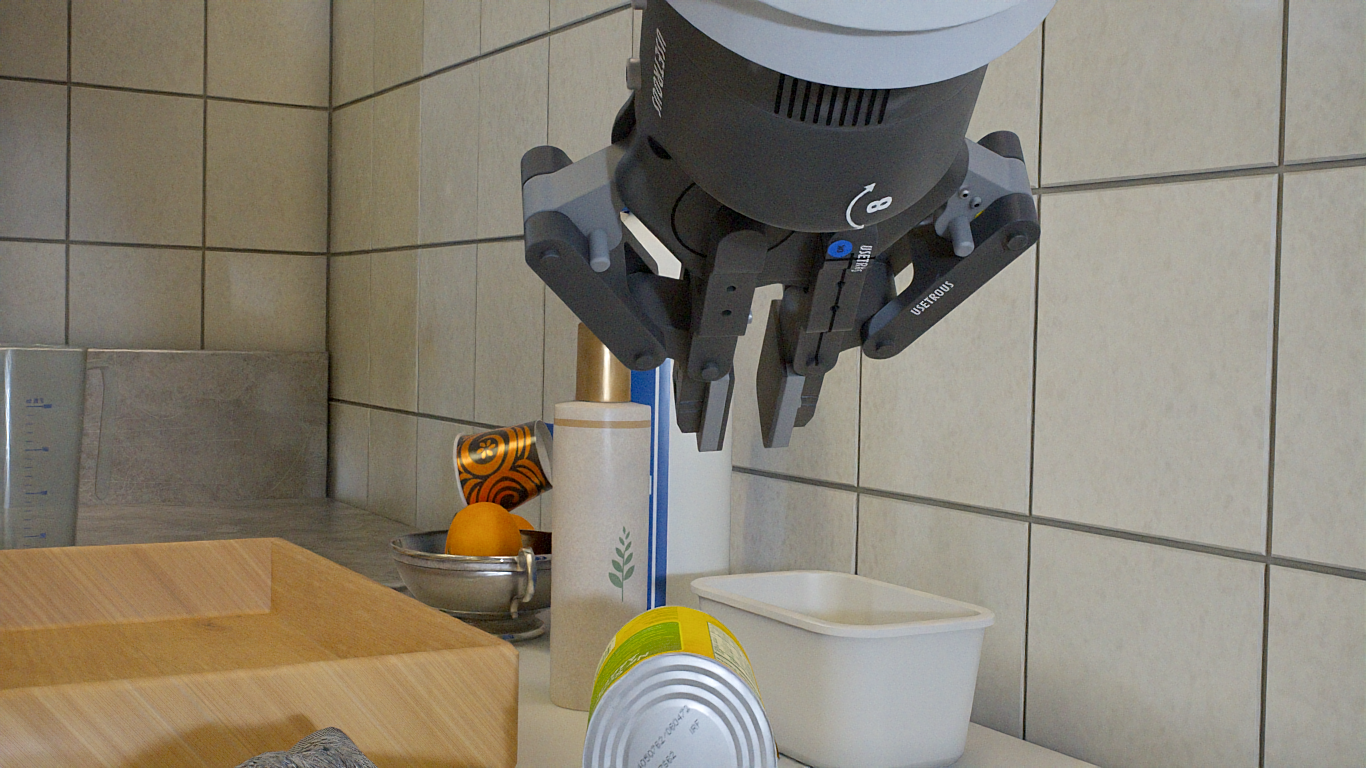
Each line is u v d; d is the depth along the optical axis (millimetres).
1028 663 811
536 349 1338
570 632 844
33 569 976
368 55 1721
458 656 706
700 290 385
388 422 1662
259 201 1797
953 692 739
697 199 352
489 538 1033
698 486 912
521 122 1365
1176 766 725
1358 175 643
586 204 360
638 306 388
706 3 270
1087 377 775
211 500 1761
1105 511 765
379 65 1689
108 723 627
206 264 1768
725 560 936
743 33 270
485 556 981
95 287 1707
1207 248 711
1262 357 684
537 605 1013
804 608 864
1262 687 687
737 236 349
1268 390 682
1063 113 790
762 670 767
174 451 1738
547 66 1322
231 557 1039
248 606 1047
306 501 1782
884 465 917
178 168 1748
